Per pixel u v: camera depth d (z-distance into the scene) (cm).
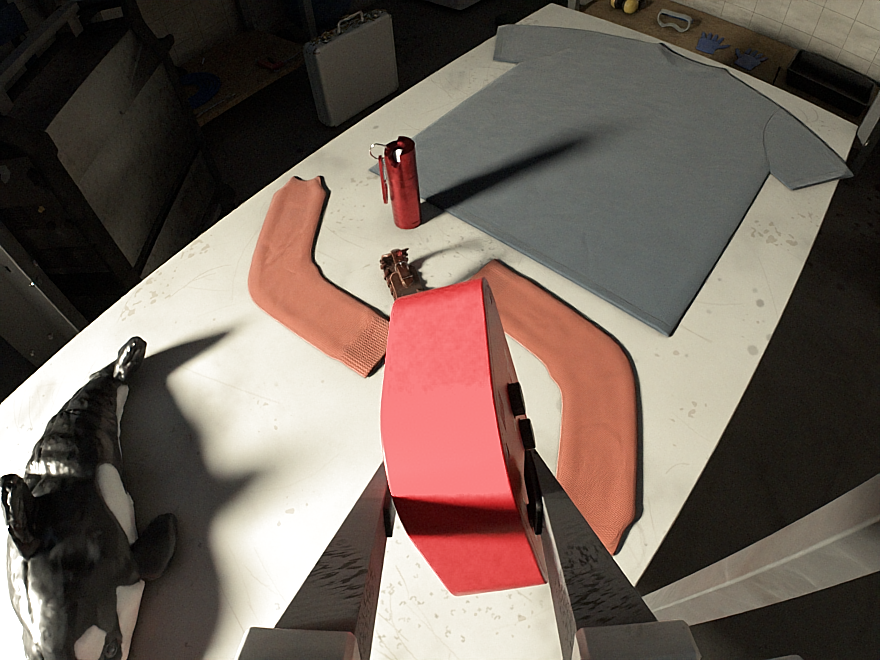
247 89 201.5
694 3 237.2
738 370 63.3
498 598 50.2
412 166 69.3
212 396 63.6
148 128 132.3
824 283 165.7
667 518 53.8
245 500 56.3
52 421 54.3
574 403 61.2
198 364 66.3
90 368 66.4
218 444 60.1
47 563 43.7
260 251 76.1
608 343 65.6
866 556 17.1
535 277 72.4
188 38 217.3
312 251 76.4
